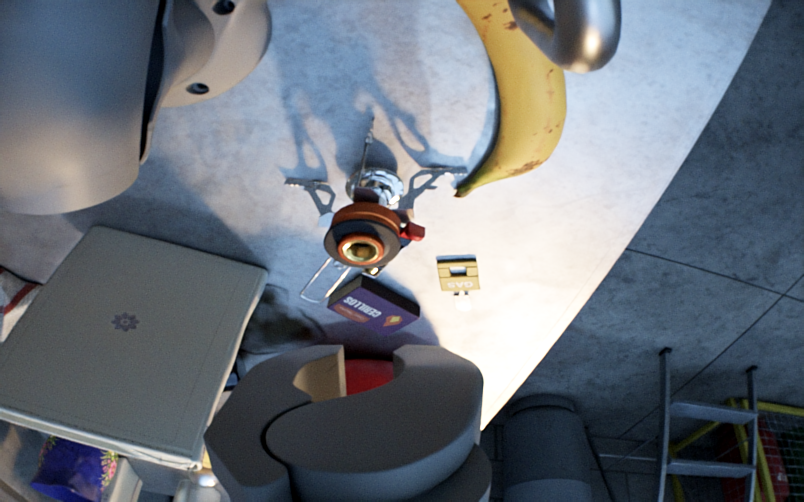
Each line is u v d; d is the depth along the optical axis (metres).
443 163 0.283
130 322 0.304
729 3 0.152
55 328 0.281
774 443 1.935
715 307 1.484
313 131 0.269
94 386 0.271
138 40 0.130
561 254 0.336
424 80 0.234
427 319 0.410
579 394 2.007
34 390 0.254
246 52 0.211
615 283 1.459
